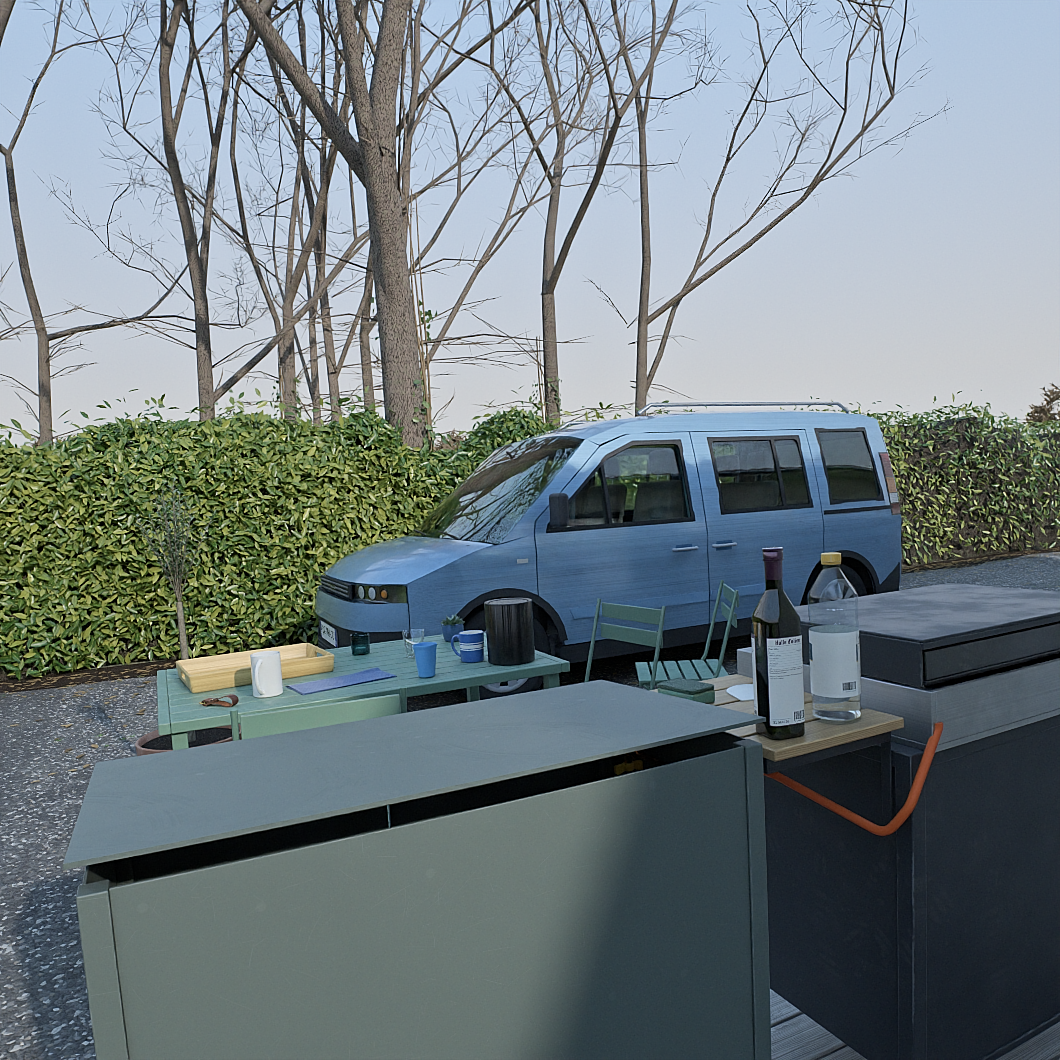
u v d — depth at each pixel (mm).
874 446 6171
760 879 1135
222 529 7048
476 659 2624
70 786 3805
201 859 1230
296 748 1188
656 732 1106
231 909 836
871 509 6009
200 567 6968
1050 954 1511
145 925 800
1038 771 1478
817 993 1566
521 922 980
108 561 6652
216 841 1240
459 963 946
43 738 4685
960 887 1388
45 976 2182
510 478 8223
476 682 2419
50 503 6567
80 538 6642
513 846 974
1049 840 1498
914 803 1298
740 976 1127
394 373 8071
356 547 7652
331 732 1280
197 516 6943
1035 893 1483
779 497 9874
